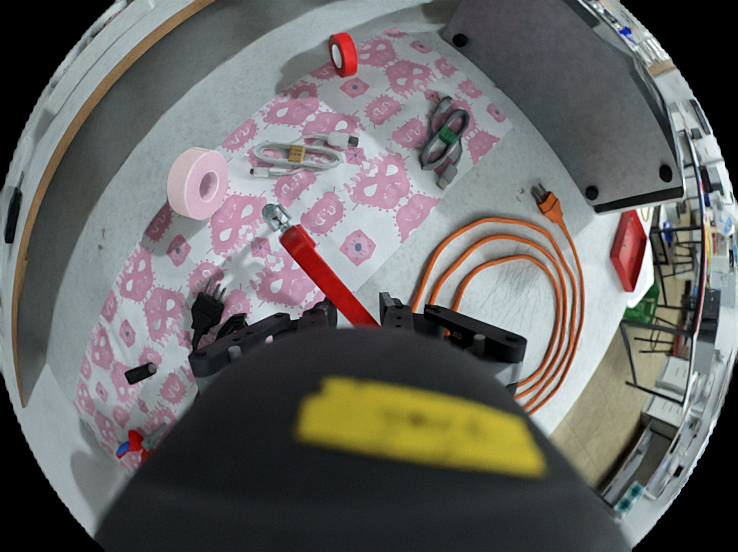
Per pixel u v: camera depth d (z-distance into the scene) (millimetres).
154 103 198
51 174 71
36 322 165
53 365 176
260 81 219
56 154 66
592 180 249
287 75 223
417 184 247
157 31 73
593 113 174
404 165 244
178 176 151
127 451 187
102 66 61
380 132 238
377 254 244
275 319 114
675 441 734
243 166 222
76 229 187
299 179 229
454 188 254
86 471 125
